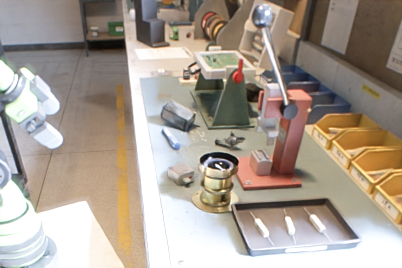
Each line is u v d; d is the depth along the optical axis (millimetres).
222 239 710
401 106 986
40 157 2939
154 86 1416
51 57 5340
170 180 878
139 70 1594
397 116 1005
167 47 1920
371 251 682
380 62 1103
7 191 737
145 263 1996
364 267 654
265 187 842
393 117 1021
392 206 759
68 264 920
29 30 5477
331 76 1318
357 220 756
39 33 5519
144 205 805
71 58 5284
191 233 725
